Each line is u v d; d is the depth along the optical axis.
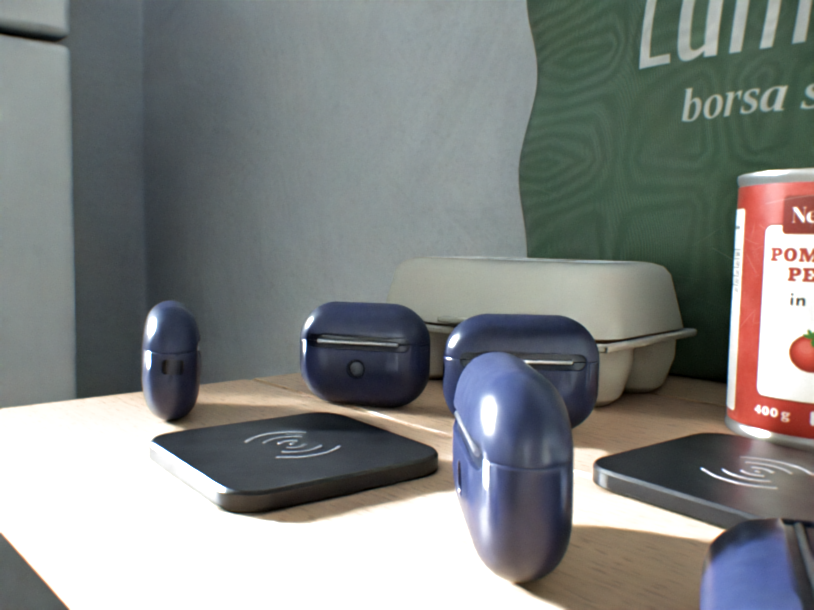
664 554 0.196
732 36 0.406
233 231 1.362
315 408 0.359
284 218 1.236
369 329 0.352
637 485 0.235
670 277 0.406
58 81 0.937
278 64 1.224
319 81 1.147
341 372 0.356
